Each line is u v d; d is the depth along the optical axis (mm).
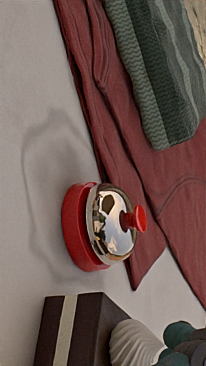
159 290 484
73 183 372
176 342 215
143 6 456
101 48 430
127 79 483
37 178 331
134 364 280
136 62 466
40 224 325
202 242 620
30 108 338
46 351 290
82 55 408
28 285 301
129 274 426
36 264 313
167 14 506
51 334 295
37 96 348
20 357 280
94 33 428
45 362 285
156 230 493
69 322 295
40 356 289
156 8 475
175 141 489
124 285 418
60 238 343
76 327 290
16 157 314
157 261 492
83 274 362
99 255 347
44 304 311
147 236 471
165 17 497
